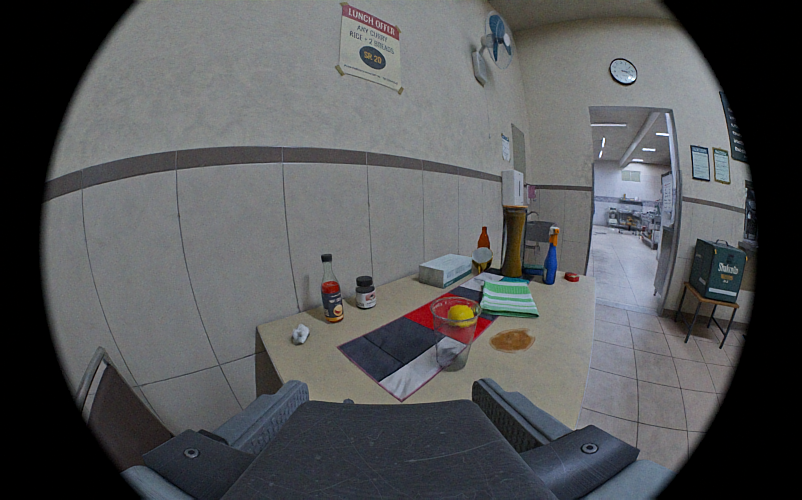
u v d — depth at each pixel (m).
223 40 0.342
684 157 0.887
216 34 0.319
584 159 1.747
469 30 1.142
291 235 0.615
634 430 0.484
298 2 0.439
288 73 0.509
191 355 0.417
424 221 1.014
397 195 0.882
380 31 0.684
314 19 0.500
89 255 0.200
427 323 0.578
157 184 0.334
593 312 0.512
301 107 0.565
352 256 0.774
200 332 0.441
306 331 0.493
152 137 0.296
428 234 1.046
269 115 0.507
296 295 0.645
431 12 0.864
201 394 0.425
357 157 0.732
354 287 0.796
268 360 0.589
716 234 0.697
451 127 1.080
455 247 1.225
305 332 0.490
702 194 0.794
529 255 2.412
